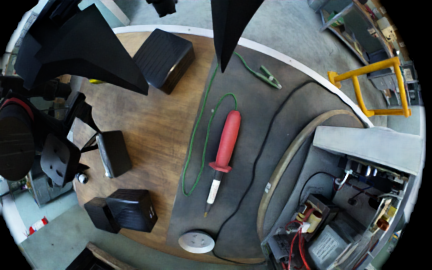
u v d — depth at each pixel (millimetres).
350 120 231
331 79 1053
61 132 102
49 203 759
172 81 256
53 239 116
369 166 85
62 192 1068
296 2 961
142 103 297
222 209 313
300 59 1086
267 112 286
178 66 234
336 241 85
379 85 791
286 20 1030
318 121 241
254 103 285
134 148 309
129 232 343
